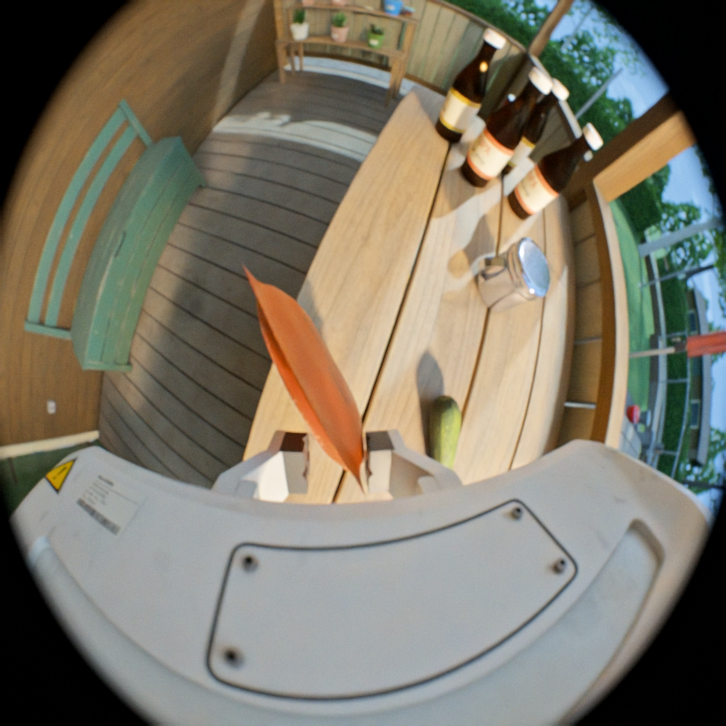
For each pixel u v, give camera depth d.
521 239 0.202
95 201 0.436
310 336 0.092
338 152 1.217
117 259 0.627
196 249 1.070
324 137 1.219
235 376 1.055
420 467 0.065
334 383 0.089
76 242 0.396
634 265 1.912
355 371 0.263
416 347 0.273
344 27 0.734
